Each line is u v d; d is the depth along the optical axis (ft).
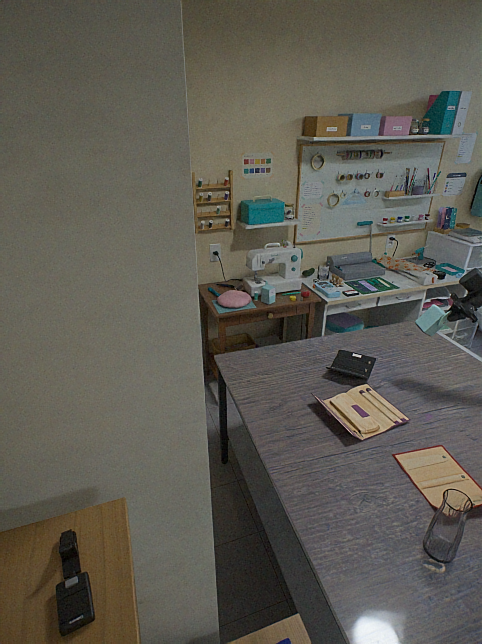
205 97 7.097
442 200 9.999
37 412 1.584
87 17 1.083
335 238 9.317
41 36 1.068
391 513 3.735
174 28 1.161
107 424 1.728
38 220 1.270
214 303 7.792
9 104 1.111
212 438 7.844
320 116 7.323
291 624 2.830
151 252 1.444
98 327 1.507
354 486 4.009
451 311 4.704
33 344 1.451
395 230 9.829
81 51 1.112
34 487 1.749
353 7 7.248
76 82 1.140
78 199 1.282
